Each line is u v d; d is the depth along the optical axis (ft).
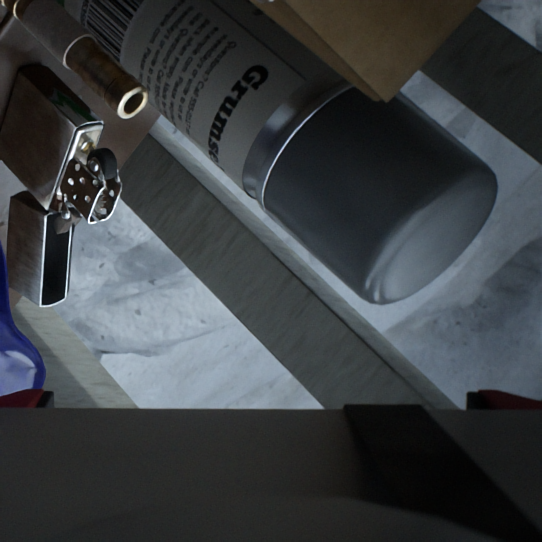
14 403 0.707
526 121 1.455
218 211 1.694
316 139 1.034
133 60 1.177
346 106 1.036
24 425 0.555
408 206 0.983
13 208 1.405
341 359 1.561
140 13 1.158
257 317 1.640
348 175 1.013
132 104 1.104
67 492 0.467
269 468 0.484
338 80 1.064
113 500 0.456
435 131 1.027
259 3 0.910
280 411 0.559
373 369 1.534
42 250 1.378
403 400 1.507
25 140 1.355
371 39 0.877
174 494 0.460
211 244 1.695
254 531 0.255
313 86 1.059
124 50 1.184
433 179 0.986
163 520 0.270
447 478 0.401
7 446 0.526
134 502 0.453
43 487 0.473
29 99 1.332
